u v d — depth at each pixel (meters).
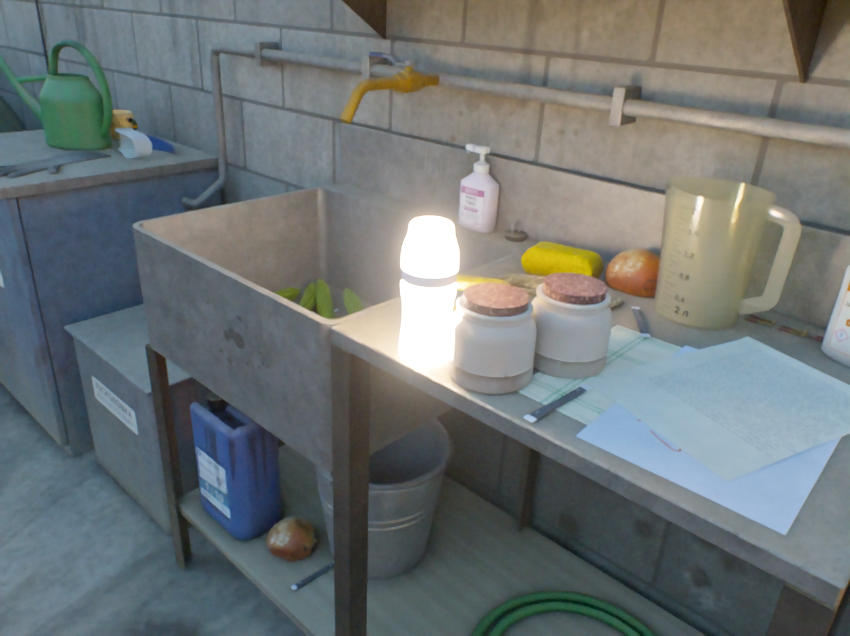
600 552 1.470
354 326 0.937
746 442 0.720
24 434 2.094
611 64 1.146
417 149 1.456
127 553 1.675
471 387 0.789
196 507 1.561
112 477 1.930
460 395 0.792
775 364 0.889
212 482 1.461
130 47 2.254
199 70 2.010
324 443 1.033
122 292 1.951
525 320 0.773
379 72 1.440
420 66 1.430
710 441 0.720
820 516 0.623
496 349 0.761
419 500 1.308
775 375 0.858
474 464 1.667
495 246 1.295
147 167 1.872
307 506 1.580
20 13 2.803
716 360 0.888
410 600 1.347
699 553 1.299
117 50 2.321
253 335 1.084
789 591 0.579
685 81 1.070
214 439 1.389
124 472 1.834
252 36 1.792
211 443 1.404
